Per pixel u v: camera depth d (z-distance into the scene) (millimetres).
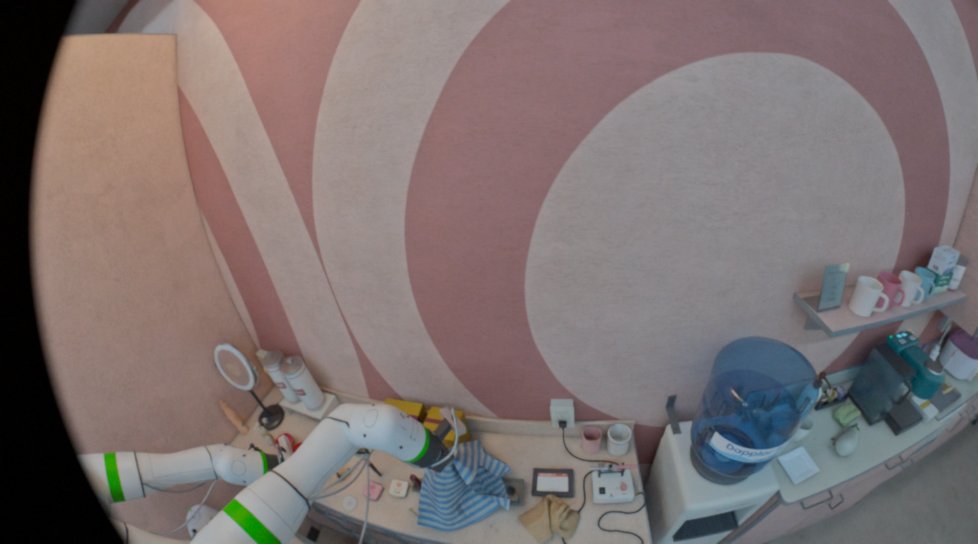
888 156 658
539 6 517
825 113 613
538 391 893
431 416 842
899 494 962
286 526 215
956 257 670
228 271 691
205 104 472
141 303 319
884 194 701
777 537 928
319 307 753
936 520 691
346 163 603
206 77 441
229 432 556
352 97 548
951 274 687
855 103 603
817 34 542
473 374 858
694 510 616
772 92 596
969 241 722
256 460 391
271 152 567
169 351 397
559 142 622
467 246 698
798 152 649
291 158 581
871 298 639
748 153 647
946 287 707
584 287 753
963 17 472
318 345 816
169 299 436
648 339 828
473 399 905
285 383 748
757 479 665
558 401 901
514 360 837
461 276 727
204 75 437
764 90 594
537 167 639
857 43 544
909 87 580
